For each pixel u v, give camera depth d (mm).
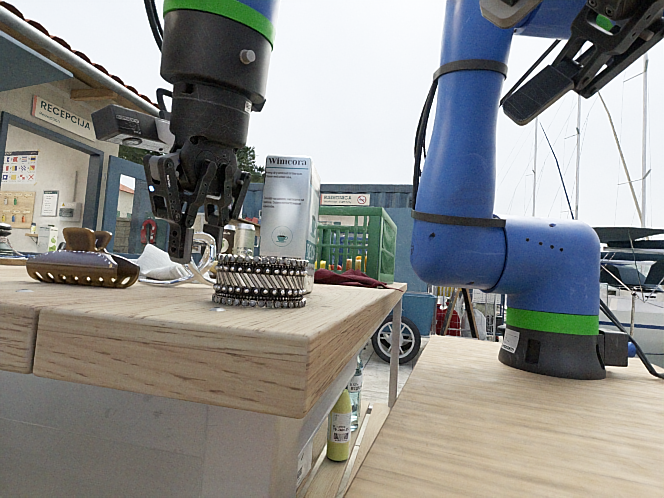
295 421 199
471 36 519
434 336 865
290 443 193
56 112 3651
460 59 532
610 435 339
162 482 229
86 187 4169
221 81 324
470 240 558
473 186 544
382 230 1044
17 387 216
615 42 211
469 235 556
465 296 4103
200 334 156
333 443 1215
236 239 1184
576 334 556
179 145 341
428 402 397
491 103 540
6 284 284
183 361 157
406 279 5986
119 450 237
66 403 208
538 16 528
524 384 496
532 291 584
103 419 201
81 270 310
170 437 192
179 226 353
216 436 181
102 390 203
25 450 254
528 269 563
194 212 360
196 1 305
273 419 175
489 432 328
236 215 422
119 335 165
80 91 3773
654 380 568
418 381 476
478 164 543
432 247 574
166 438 192
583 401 437
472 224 551
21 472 253
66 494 244
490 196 559
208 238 393
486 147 546
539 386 491
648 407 431
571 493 239
